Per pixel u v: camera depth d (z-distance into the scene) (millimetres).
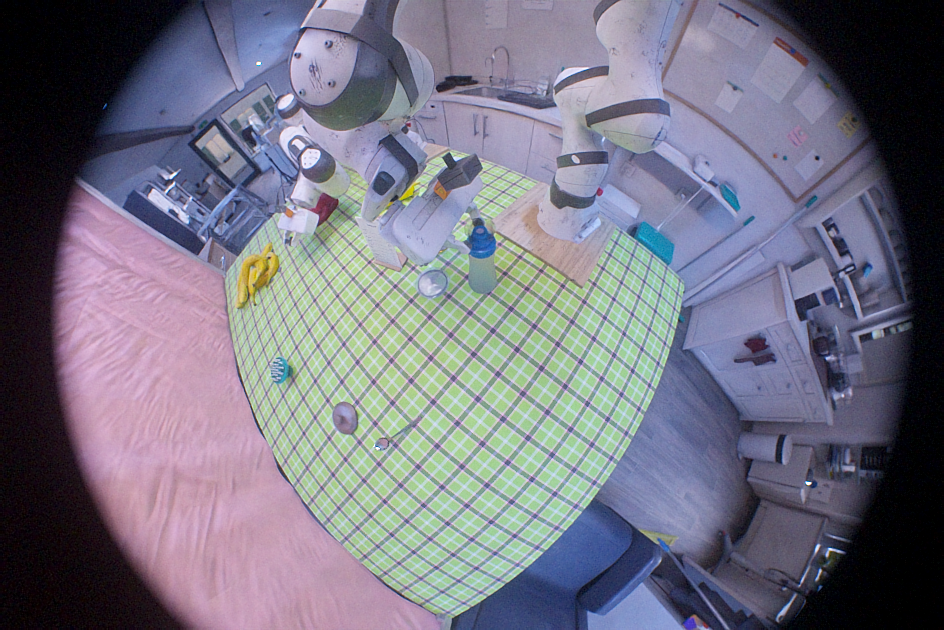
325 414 360
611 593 270
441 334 423
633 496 825
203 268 402
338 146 149
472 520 288
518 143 955
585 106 198
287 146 326
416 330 427
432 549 258
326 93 63
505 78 905
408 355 409
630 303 440
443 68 955
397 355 409
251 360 399
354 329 430
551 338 416
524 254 489
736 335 678
